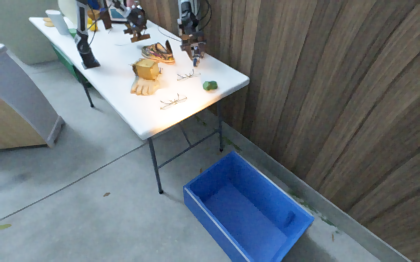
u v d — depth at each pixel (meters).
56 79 2.503
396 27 0.793
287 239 1.356
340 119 1.076
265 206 1.409
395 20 0.787
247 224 1.415
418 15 0.760
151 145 1.240
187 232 1.378
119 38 1.589
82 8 1.121
